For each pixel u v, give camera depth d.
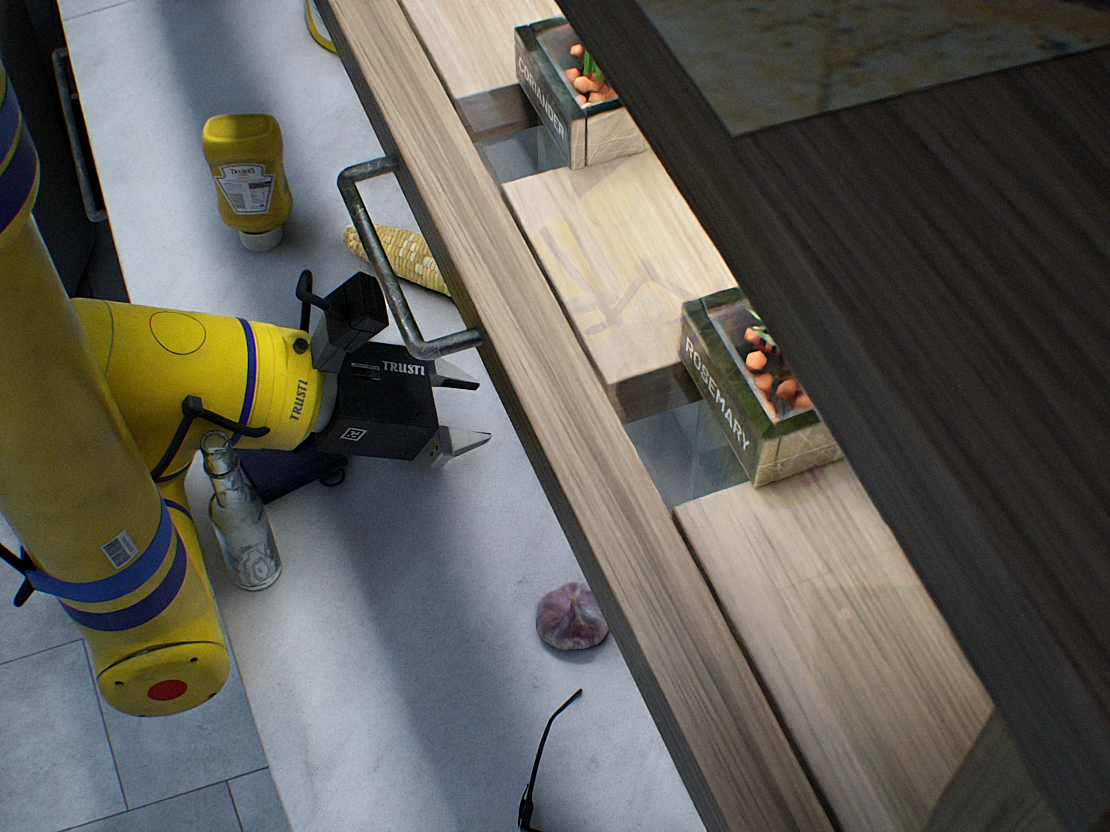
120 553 0.917
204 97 1.536
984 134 0.382
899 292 0.348
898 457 0.337
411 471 1.249
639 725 1.110
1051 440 0.322
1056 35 0.408
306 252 1.399
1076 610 0.296
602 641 1.154
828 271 0.352
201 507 1.226
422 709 1.118
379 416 1.135
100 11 1.633
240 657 1.142
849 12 0.411
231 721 2.098
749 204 0.375
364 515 1.223
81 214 2.563
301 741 1.100
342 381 1.136
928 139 0.380
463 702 1.122
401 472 1.248
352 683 1.130
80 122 2.797
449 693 1.126
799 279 0.360
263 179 1.325
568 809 1.069
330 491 1.237
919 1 0.415
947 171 0.373
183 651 1.018
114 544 0.908
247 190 1.334
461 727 1.109
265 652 1.145
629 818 1.065
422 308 1.357
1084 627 0.294
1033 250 0.357
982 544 0.309
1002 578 0.304
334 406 1.128
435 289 1.350
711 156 0.389
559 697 1.125
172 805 2.016
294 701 1.120
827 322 0.352
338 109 1.521
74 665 2.146
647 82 0.417
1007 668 0.314
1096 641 0.292
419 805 1.070
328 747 1.098
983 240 0.359
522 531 1.214
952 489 0.316
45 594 2.219
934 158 0.376
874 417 0.343
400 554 1.200
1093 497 0.313
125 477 0.889
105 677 1.017
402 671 1.137
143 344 1.030
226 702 2.116
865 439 0.352
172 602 0.995
